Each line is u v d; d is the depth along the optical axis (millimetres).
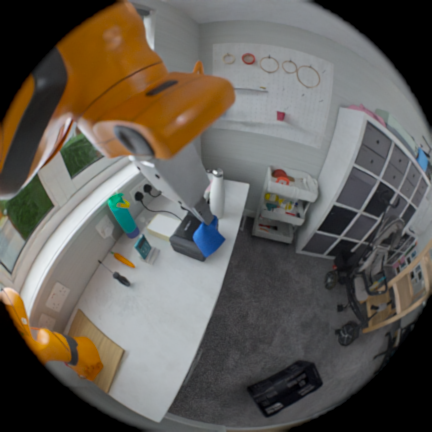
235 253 1389
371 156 496
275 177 1174
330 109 690
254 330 835
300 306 933
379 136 377
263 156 1225
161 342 307
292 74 620
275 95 802
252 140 1158
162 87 53
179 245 507
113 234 582
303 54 441
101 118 52
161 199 839
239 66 710
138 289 442
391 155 376
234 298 1055
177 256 564
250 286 1131
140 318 360
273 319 887
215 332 837
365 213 754
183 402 301
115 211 488
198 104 51
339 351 451
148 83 57
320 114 751
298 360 539
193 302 427
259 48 538
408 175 308
